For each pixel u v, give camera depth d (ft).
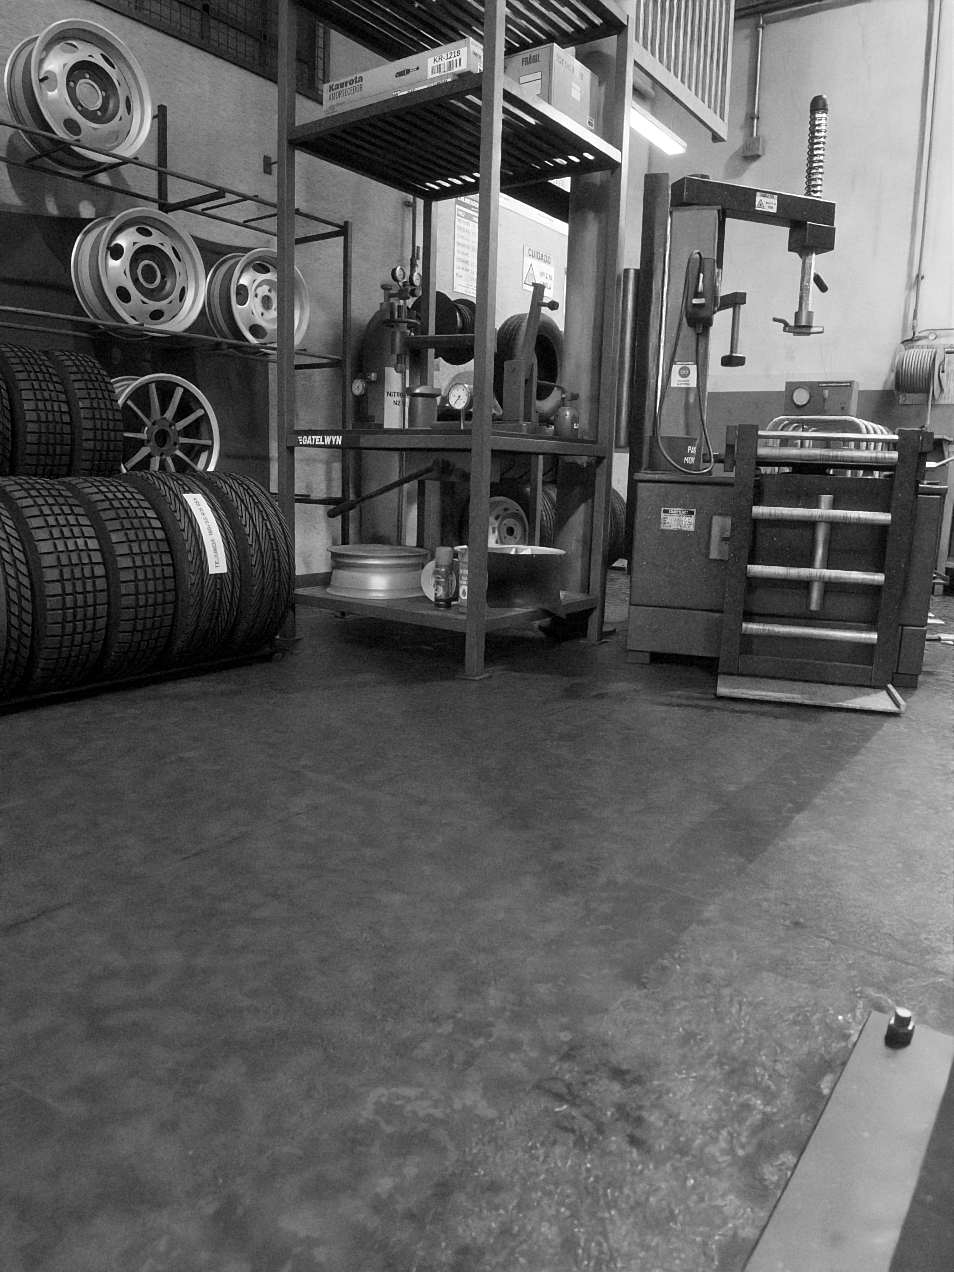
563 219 18.095
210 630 8.162
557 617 11.599
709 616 9.521
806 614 9.235
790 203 10.192
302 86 12.176
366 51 13.088
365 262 13.741
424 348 11.401
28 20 9.094
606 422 10.437
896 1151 2.662
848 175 18.220
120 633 7.403
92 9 9.636
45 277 9.664
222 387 11.855
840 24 17.831
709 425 20.839
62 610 6.875
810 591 8.967
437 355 14.235
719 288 9.394
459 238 15.484
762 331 19.785
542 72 9.039
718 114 13.056
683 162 20.271
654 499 9.463
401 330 11.409
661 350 11.315
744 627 8.892
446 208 15.109
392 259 14.219
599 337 10.774
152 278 10.773
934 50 16.894
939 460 18.011
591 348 10.797
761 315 19.746
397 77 8.808
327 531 13.916
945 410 17.807
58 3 9.318
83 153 8.613
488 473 8.587
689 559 9.473
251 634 8.693
